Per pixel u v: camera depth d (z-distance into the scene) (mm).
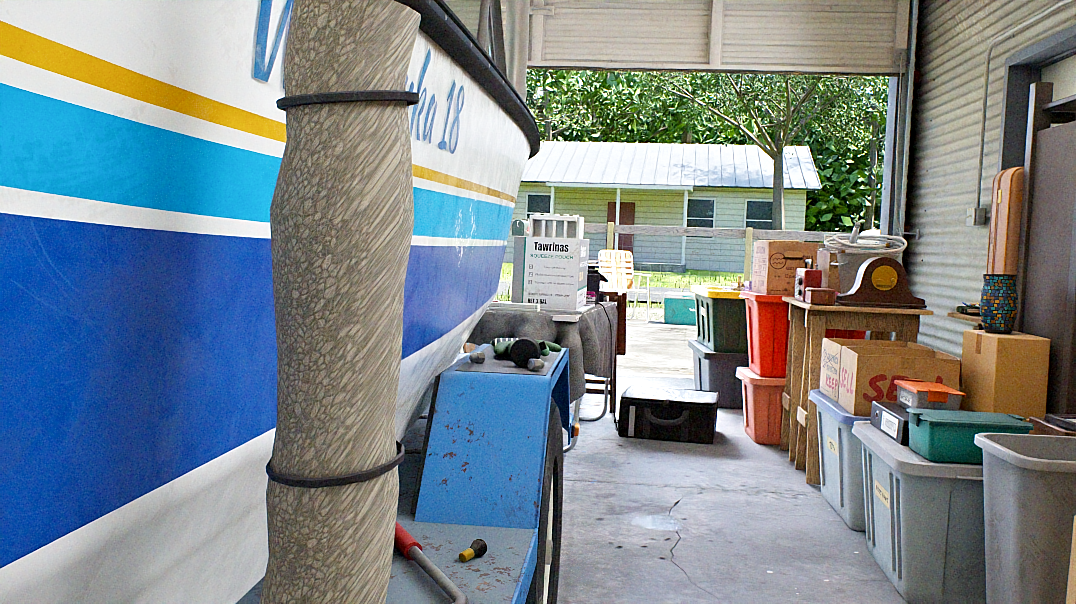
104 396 509
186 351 595
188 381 603
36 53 420
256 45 634
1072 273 2809
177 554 676
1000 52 5070
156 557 635
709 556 2872
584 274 4377
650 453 4270
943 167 5855
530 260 4136
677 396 4658
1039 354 2905
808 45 6452
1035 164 3134
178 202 562
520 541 1383
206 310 616
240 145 634
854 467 3158
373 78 515
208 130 587
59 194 449
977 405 3060
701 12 6497
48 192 440
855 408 3125
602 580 2632
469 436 1552
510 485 1494
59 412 470
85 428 495
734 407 5547
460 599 1097
